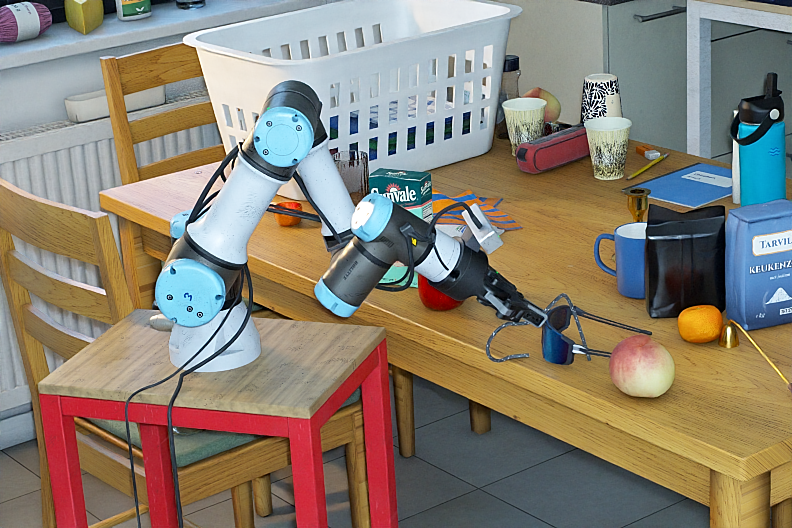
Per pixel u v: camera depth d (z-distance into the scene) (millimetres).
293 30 3439
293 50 3444
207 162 3921
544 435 3970
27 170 3846
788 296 2485
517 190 3181
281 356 2497
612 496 3673
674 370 2281
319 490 2375
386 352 2591
